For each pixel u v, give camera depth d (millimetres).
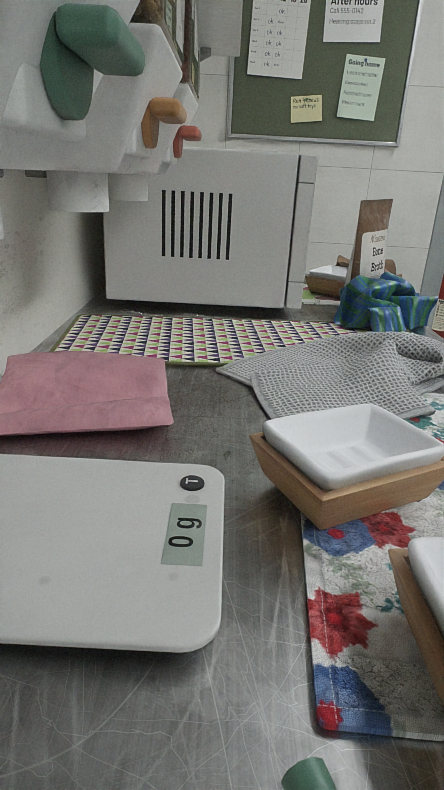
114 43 196
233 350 713
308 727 229
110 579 282
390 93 1962
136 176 664
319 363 670
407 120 2007
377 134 2018
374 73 1937
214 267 897
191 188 847
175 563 296
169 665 255
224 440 476
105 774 207
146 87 384
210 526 329
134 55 225
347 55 1916
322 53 1916
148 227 873
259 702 239
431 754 221
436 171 2076
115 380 554
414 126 2015
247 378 616
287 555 334
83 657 257
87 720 227
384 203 933
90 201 452
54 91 211
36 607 262
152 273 903
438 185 2097
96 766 210
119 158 414
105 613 260
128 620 257
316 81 1951
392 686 245
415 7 1855
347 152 2055
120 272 903
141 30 348
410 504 386
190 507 346
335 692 241
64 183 442
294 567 324
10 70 183
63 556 297
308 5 1858
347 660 257
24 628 249
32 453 437
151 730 225
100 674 248
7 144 208
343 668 253
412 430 396
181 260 893
